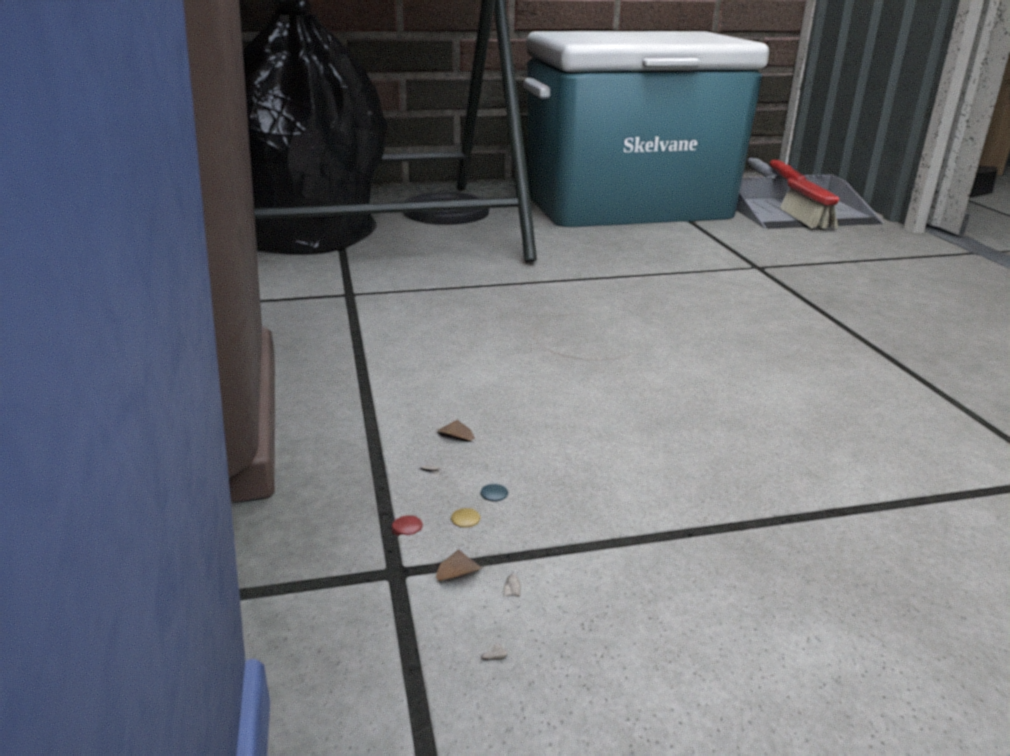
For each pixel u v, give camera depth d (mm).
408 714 539
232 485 728
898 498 765
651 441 844
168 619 286
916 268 1334
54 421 176
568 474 787
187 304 346
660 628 609
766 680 567
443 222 1499
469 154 1617
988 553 694
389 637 597
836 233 1499
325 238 1341
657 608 628
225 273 617
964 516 739
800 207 1557
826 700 553
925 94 1464
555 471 792
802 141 1850
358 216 1397
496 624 610
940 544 703
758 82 1452
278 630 602
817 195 1491
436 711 539
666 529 717
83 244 201
